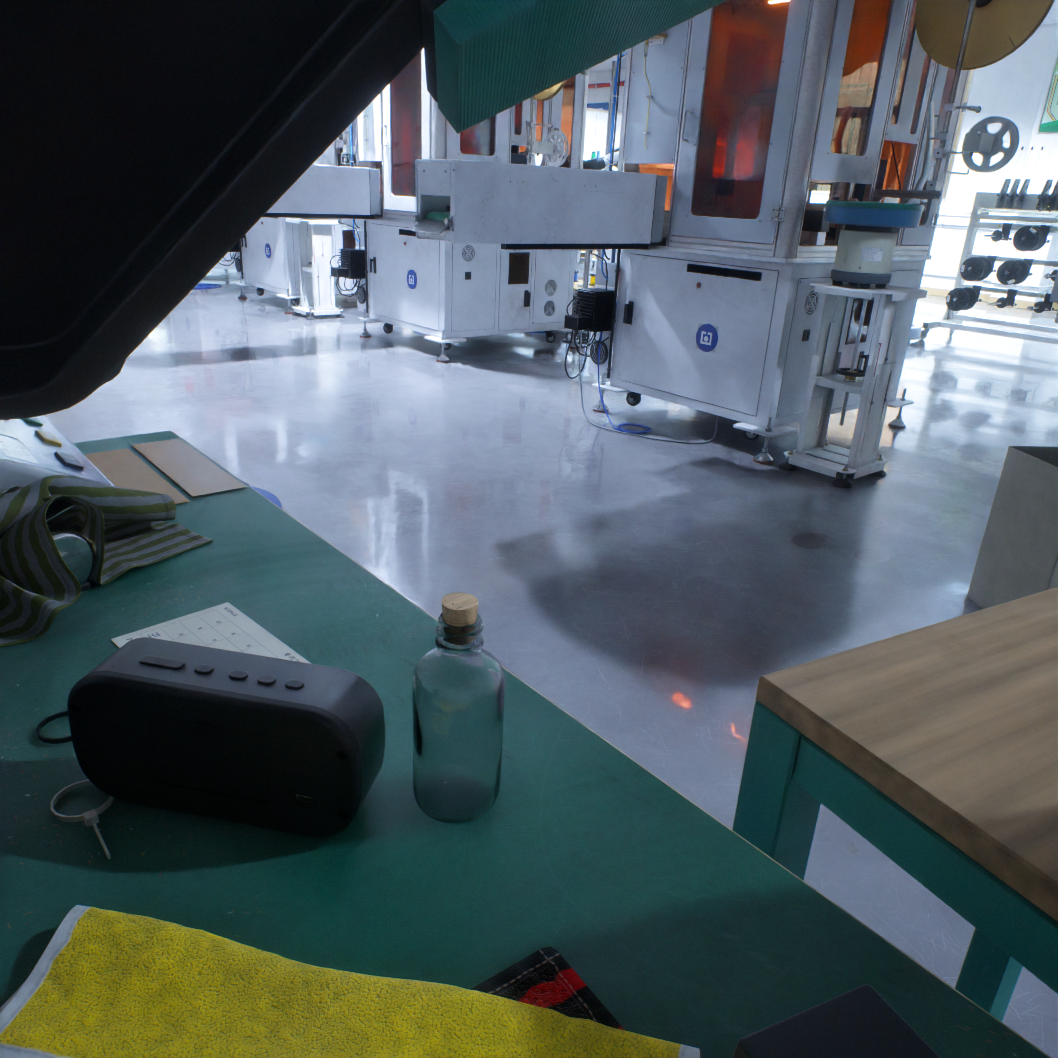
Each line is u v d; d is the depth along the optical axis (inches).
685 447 146.93
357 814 14.39
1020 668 18.56
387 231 219.15
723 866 13.65
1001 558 89.02
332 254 277.93
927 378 217.49
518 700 17.82
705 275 143.54
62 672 18.03
